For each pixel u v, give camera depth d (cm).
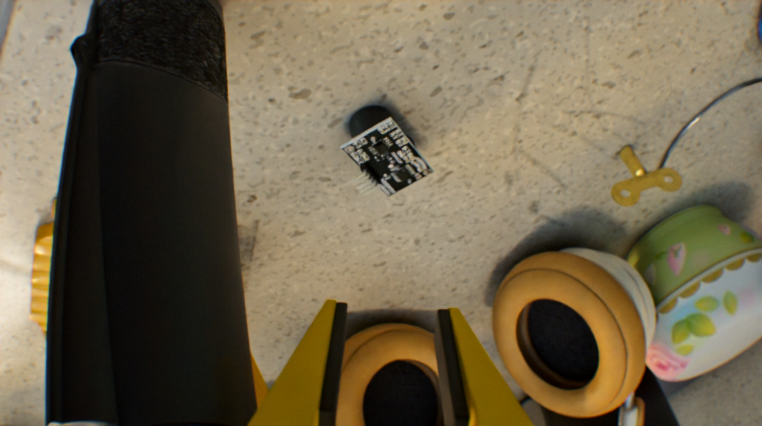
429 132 24.4
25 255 24.1
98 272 9.8
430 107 23.4
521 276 31.4
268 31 19.1
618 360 27.8
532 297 31.2
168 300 9.6
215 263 10.7
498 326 33.4
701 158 30.7
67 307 9.3
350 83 21.6
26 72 17.6
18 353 29.9
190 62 13.4
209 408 8.8
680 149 29.6
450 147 25.4
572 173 28.8
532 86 23.7
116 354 9.0
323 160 24.2
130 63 12.8
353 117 22.7
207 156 12.1
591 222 32.7
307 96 21.6
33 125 19.3
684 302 30.6
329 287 31.3
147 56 13.0
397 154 23.0
